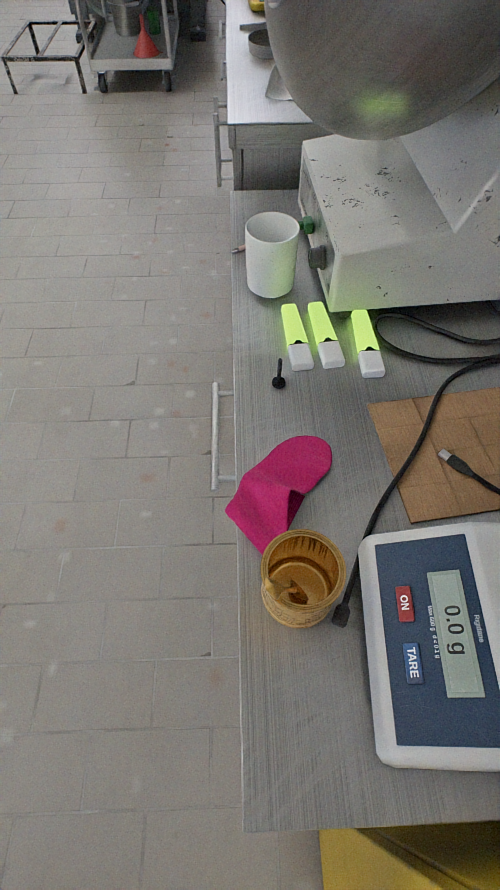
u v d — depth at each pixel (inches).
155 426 62.43
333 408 24.14
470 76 16.85
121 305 75.23
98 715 44.41
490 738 14.08
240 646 18.00
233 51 39.48
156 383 66.44
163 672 46.39
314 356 26.10
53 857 38.90
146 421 62.87
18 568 52.09
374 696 16.39
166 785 41.50
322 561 18.51
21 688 45.66
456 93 17.56
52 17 146.98
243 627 18.36
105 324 72.90
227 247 83.34
